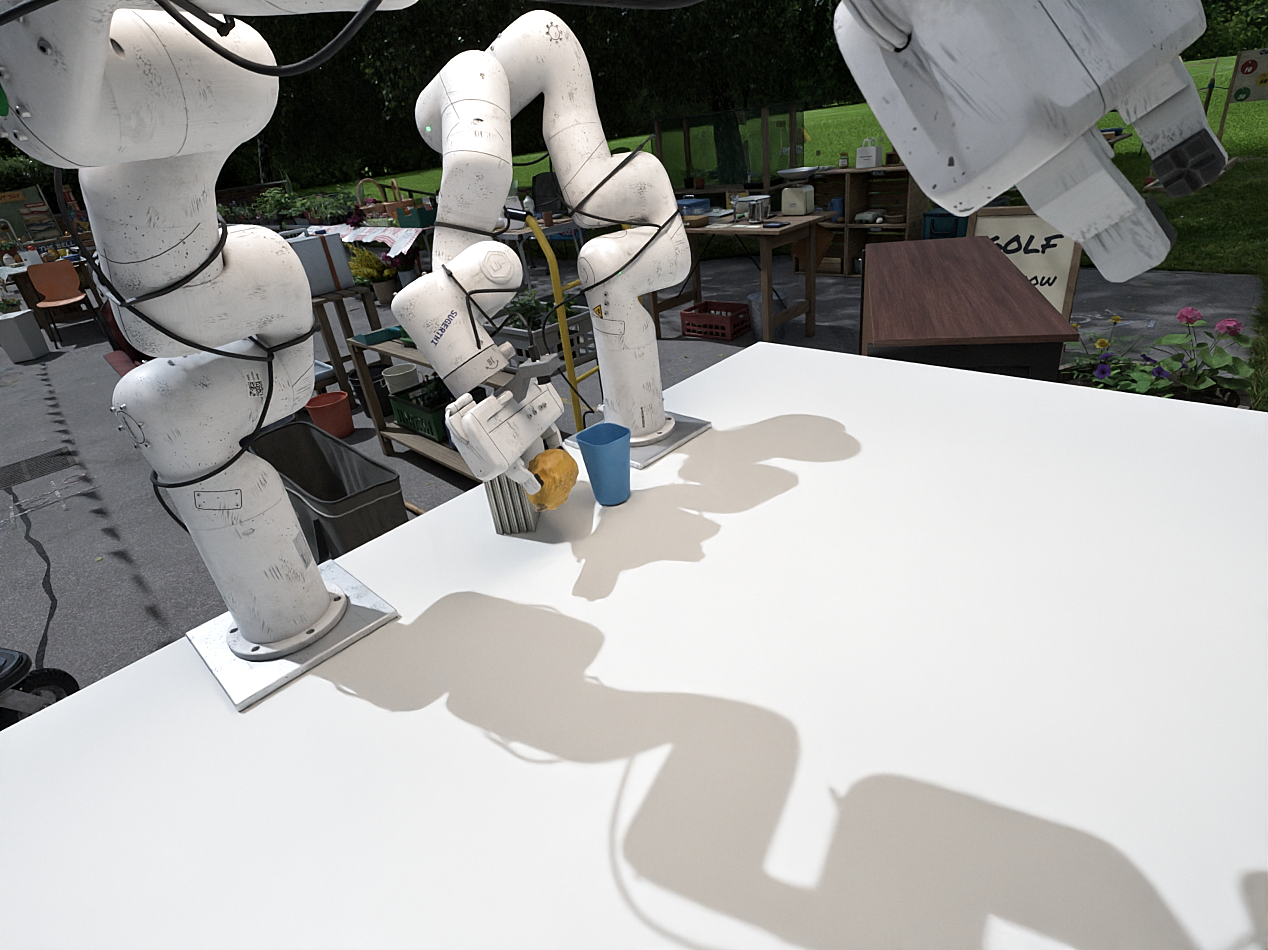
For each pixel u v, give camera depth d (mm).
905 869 445
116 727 652
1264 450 846
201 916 474
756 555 778
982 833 460
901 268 1776
